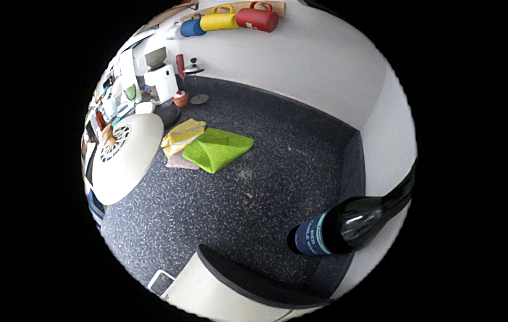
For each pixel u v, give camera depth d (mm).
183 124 457
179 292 95
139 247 199
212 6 248
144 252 195
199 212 288
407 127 98
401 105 114
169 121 465
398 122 139
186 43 444
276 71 400
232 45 389
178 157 339
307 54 304
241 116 517
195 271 129
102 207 838
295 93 426
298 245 195
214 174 354
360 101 306
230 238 257
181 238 243
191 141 381
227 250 239
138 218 249
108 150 128
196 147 363
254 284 121
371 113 297
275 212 299
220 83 530
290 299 83
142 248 200
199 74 563
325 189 338
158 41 467
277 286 148
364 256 110
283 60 359
